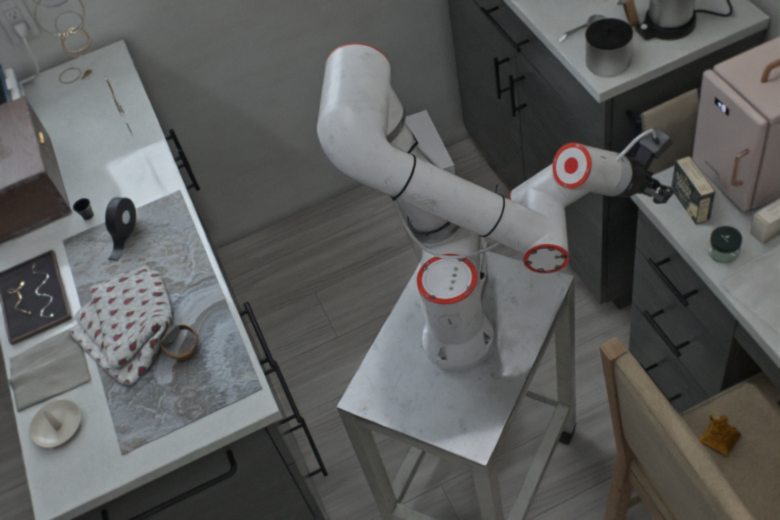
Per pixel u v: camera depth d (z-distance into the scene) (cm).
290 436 224.6
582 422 254.3
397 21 279.9
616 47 198.9
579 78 209.0
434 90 305.3
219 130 280.2
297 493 198.3
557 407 235.3
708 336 202.7
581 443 250.6
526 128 261.8
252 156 292.5
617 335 269.2
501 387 184.4
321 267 302.2
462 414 182.1
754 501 185.5
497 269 202.3
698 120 193.7
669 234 194.7
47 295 193.9
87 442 171.3
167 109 267.4
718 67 183.9
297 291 297.8
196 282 190.4
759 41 214.1
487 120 292.4
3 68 238.3
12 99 224.2
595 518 237.4
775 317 177.3
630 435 177.1
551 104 236.7
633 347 249.4
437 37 290.5
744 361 202.8
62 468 168.7
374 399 187.3
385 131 152.9
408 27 283.1
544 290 196.9
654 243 208.6
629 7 209.0
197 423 170.0
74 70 241.2
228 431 167.9
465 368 187.6
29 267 199.9
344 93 151.7
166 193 207.9
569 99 224.6
